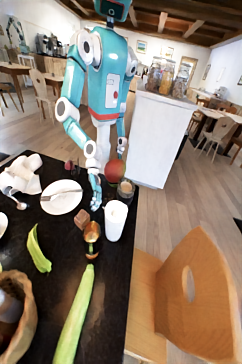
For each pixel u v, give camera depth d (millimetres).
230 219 1767
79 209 532
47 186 588
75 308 292
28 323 242
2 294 224
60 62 6119
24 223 451
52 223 469
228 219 1760
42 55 5072
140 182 1926
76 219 460
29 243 391
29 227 445
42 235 434
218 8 3404
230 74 5137
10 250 387
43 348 273
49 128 2734
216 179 2468
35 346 273
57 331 293
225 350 279
